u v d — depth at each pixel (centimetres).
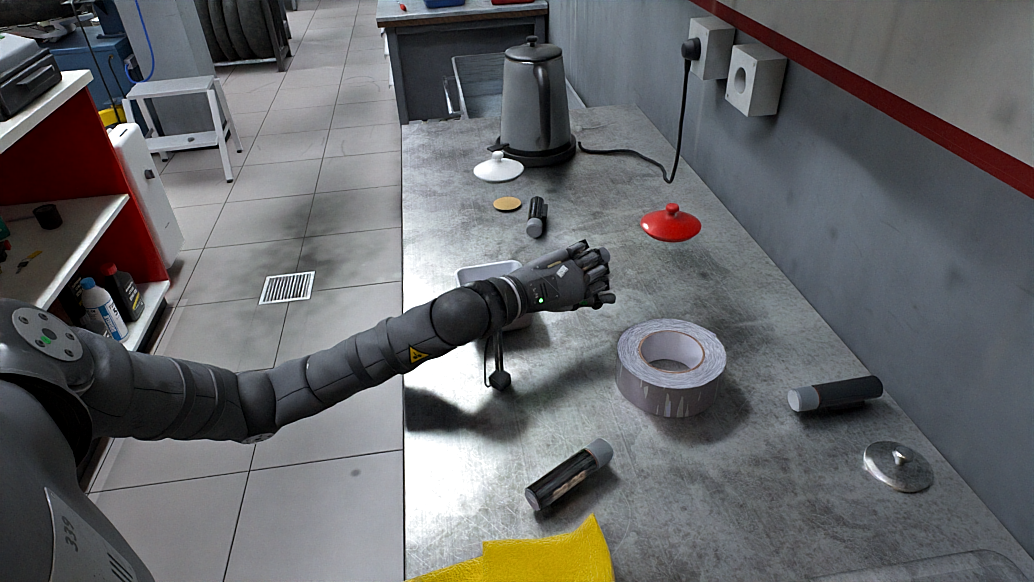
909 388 76.8
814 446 73.9
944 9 65.1
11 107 170.9
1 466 38.9
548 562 61.8
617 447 75.1
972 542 63.5
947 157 67.0
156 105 368.6
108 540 49.5
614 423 78.1
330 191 334.4
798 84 92.4
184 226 310.7
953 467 71.3
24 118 171.4
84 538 44.0
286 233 300.8
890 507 67.1
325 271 273.0
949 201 67.4
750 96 96.3
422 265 108.4
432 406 81.7
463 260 109.1
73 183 225.8
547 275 84.2
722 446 74.5
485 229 117.2
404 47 274.1
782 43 95.3
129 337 224.6
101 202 225.6
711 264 104.9
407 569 63.8
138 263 247.1
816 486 69.5
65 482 47.9
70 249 200.0
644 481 71.1
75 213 219.7
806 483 69.9
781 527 65.7
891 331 78.8
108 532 51.1
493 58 265.5
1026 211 58.6
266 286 265.8
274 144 389.3
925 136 69.6
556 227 116.7
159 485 185.5
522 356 88.7
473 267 100.1
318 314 248.7
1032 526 62.0
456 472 73.2
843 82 82.3
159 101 367.6
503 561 61.9
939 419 72.6
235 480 185.7
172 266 281.7
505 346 90.6
